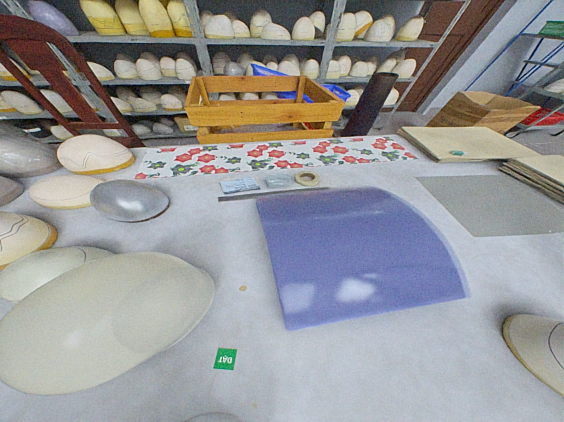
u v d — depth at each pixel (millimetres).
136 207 381
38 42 763
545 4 1675
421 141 664
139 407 226
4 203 438
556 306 318
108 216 396
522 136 2247
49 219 414
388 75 1137
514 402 238
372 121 1327
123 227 405
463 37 1936
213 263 354
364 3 1495
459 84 2284
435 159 619
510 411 232
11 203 444
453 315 304
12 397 228
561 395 242
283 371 252
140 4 1077
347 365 258
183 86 1855
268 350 267
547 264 373
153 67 1366
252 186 504
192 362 255
